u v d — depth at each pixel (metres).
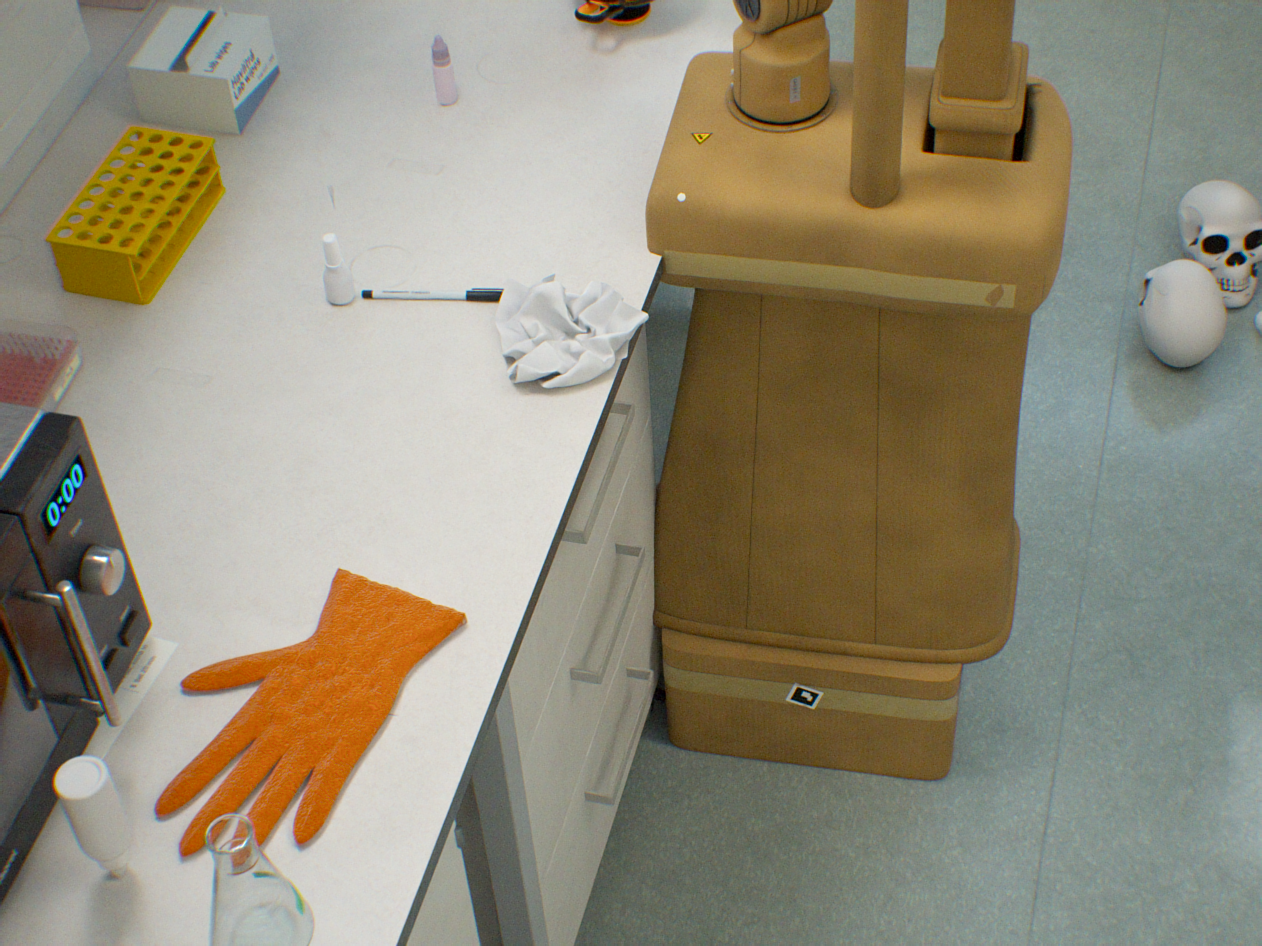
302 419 2.100
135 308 2.225
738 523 2.617
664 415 3.369
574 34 2.549
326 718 1.822
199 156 2.287
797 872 2.765
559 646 2.286
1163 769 2.859
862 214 2.174
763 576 2.670
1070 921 2.700
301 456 2.063
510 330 2.167
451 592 1.934
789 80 2.217
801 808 2.835
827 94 2.271
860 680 2.724
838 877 2.758
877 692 2.736
